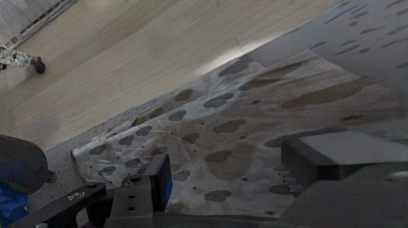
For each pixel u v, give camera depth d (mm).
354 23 277
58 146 443
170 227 66
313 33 284
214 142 287
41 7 1674
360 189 58
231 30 1076
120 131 368
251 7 1071
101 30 1471
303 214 52
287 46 288
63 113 1544
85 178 387
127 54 1335
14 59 1539
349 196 57
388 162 78
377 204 54
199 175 292
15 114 1820
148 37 1272
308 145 95
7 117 1870
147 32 1280
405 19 269
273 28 1020
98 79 1428
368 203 54
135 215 67
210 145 289
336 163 81
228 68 298
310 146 94
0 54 1453
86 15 1565
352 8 281
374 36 271
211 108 295
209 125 292
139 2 1345
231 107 285
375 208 53
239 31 1062
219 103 291
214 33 1103
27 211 424
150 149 335
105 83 1394
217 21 1111
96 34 1489
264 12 1048
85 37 1539
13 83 1897
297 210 53
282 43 290
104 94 1387
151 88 1219
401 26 269
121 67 1346
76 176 409
